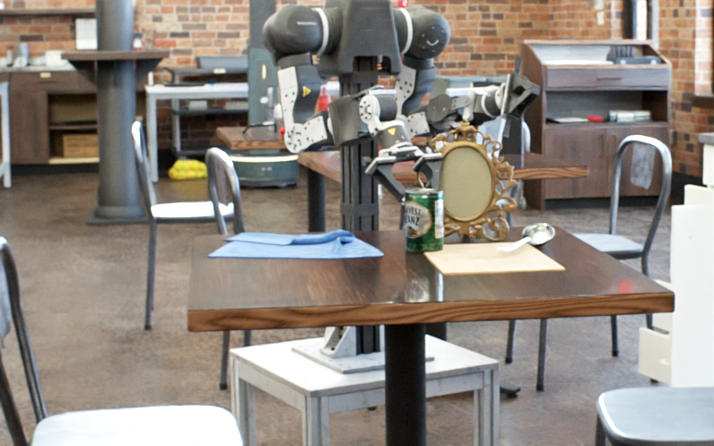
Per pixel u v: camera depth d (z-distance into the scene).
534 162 4.249
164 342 5.095
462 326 5.393
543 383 4.413
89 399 4.279
